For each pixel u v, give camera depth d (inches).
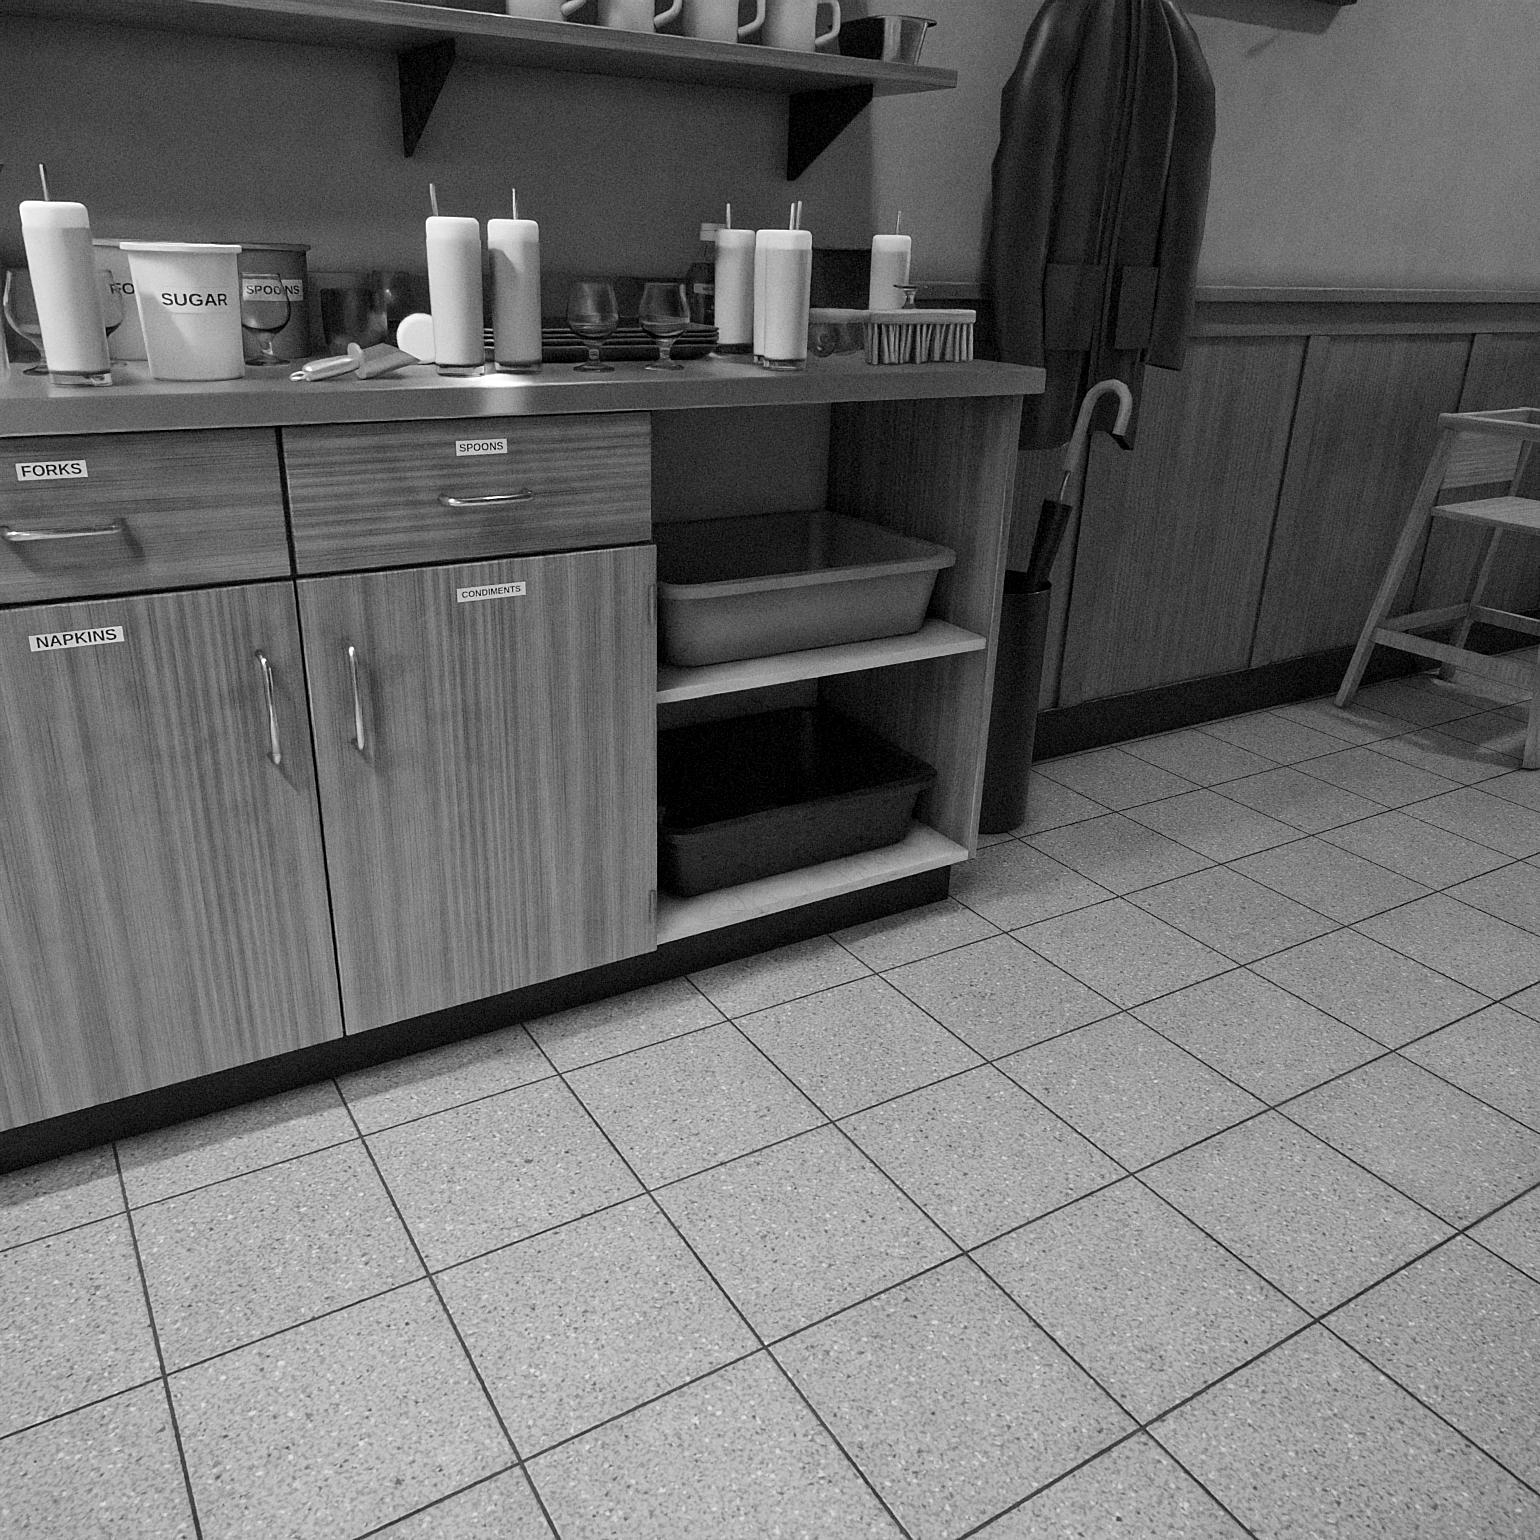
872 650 76.32
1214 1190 61.54
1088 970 80.00
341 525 55.47
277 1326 52.20
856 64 70.56
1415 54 108.59
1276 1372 51.62
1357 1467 47.67
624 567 63.39
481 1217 58.33
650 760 68.07
